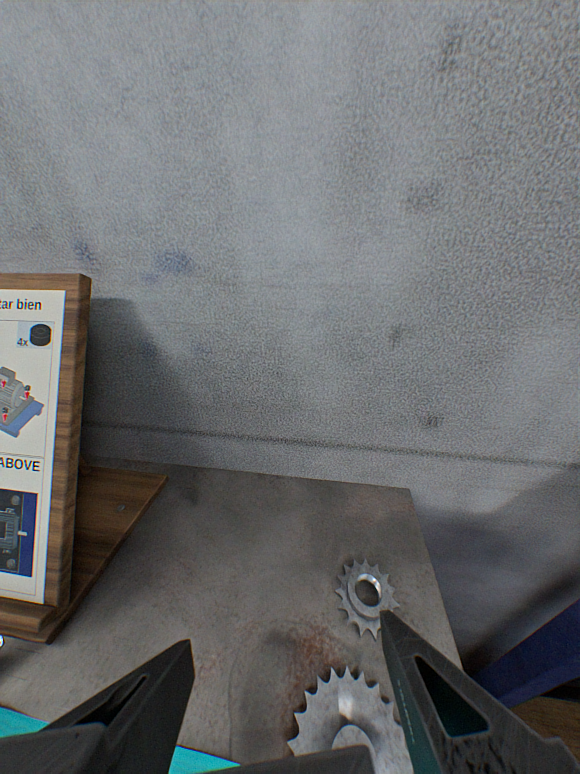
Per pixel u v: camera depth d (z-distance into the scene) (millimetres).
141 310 277
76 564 267
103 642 223
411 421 305
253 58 171
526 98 164
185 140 198
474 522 385
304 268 234
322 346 271
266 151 195
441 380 273
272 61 170
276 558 283
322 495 355
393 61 163
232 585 260
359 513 331
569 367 248
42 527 226
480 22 151
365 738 169
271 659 213
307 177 200
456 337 248
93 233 242
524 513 361
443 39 156
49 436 227
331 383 293
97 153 209
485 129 174
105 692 68
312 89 175
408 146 183
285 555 286
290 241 224
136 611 242
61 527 225
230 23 164
